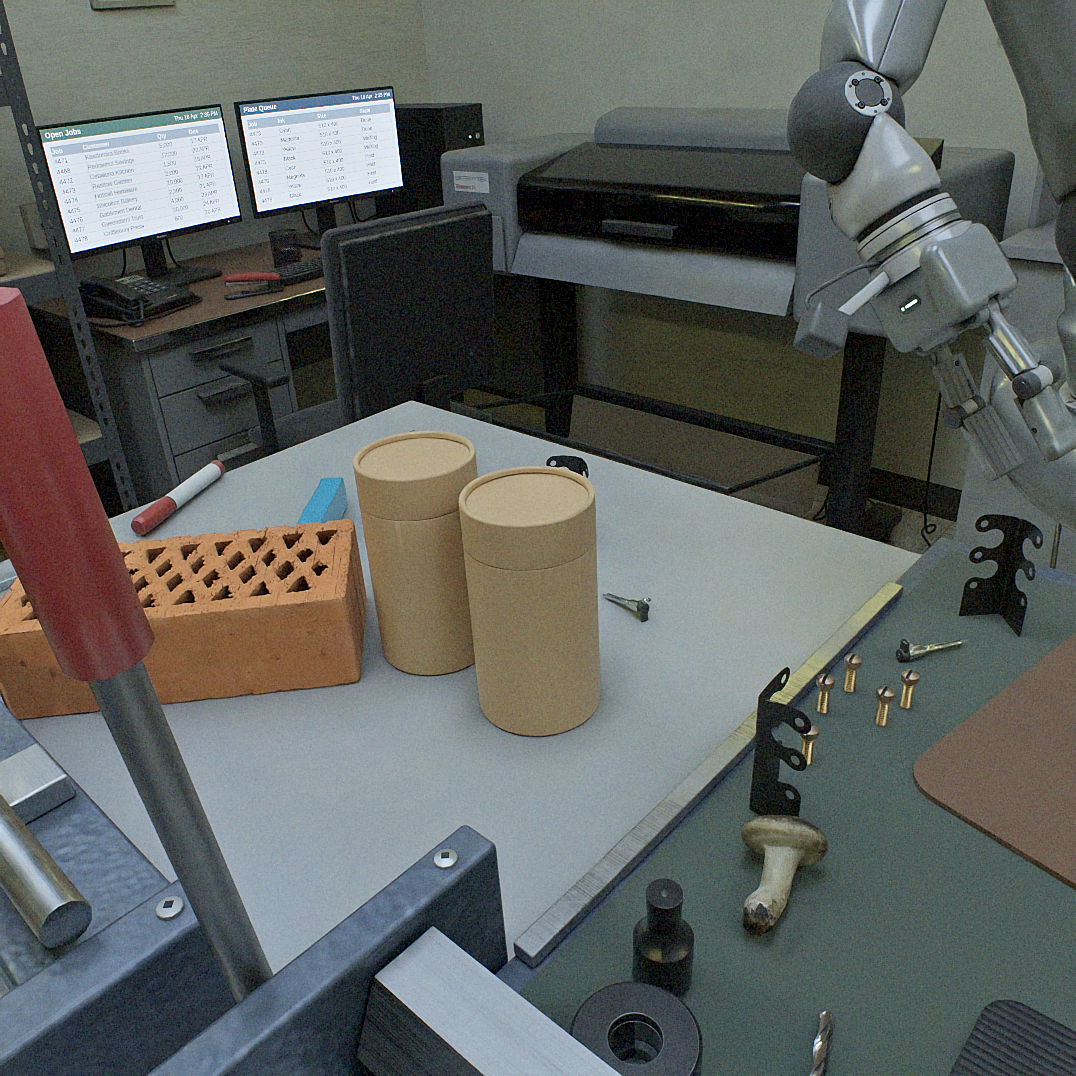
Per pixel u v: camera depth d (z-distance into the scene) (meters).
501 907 0.389
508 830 0.510
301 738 0.588
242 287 2.448
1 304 0.200
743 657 0.638
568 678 0.561
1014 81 2.100
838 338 0.542
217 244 2.925
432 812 0.525
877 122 0.545
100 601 0.236
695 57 2.613
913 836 0.448
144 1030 0.370
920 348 0.593
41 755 0.485
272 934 0.457
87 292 2.232
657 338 3.098
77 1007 0.343
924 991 0.375
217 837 0.516
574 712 0.576
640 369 3.200
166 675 0.614
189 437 2.260
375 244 1.827
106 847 0.447
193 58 2.694
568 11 2.834
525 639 0.542
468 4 3.083
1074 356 0.823
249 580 0.650
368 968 0.333
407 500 0.574
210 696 0.626
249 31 2.795
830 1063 0.351
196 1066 0.294
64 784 0.471
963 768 0.482
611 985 0.360
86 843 0.449
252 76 2.845
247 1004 0.313
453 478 0.579
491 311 2.122
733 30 2.507
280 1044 0.309
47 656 0.597
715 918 0.414
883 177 0.546
